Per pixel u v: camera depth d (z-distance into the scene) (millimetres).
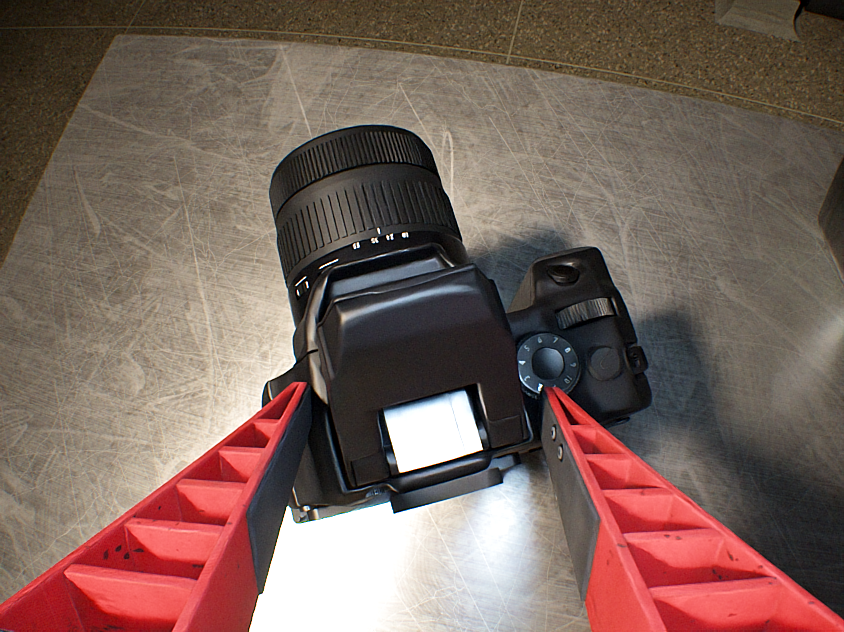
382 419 183
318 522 349
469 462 170
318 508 189
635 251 384
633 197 396
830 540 317
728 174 396
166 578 91
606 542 109
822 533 319
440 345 137
